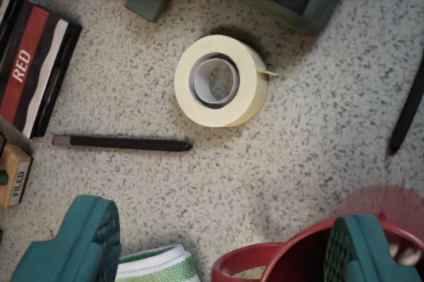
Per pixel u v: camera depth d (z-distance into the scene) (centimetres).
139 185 31.6
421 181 22.6
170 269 27.7
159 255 28.1
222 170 28.4
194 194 29.5
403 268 9.4
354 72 24.1
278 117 26.4
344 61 24.3
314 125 25.4
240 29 27.2
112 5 32.0
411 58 22.5
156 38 30.2
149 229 31.4
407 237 14.2
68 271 9.0
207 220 29.1
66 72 34.5
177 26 29.4
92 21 33.0
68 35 32.8
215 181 28.7
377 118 23.6
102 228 11.0
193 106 26.9
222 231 28.6
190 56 26.8
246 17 27.0
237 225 28.1
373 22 23.3
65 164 35.1
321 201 25.4
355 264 9.7
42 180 36.6
